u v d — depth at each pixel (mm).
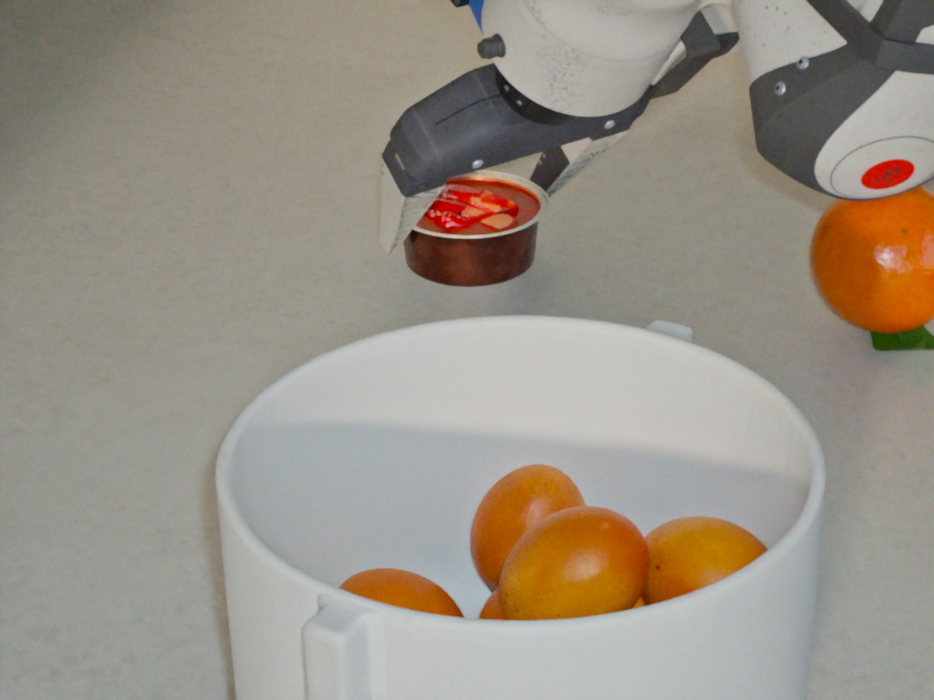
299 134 1396
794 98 965
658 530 809
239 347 1156
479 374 856
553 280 1218
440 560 889
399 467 863
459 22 1563
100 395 1115
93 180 1340
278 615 715
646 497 865
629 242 1257
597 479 871
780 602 719
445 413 860
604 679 687
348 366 831
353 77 1477
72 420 1094
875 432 1074
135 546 997
